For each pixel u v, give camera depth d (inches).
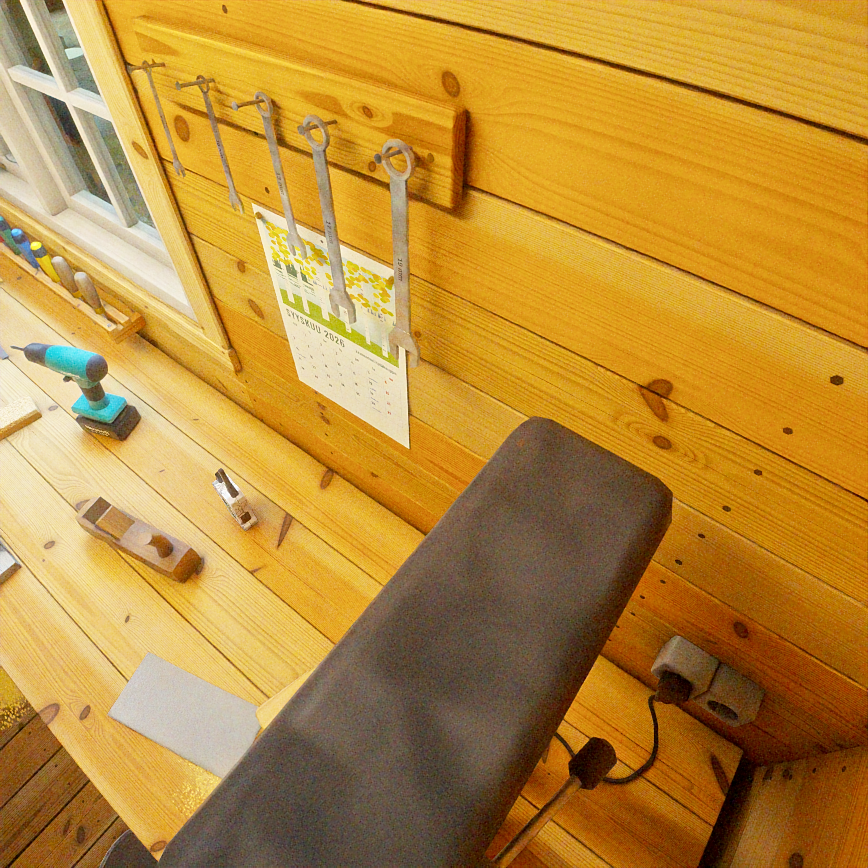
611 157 14.56
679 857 29.16
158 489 43.43
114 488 43.47
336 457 42.60
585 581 12.87
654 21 11.81
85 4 23.08
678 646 28.16
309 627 37.02
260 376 41.25
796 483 17.72
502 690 11.45
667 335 17.15
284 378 38.55
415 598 12.64
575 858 29.26
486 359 23.55
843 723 24.57
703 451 19.37
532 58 14.06
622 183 14.85
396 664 11.77
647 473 14.92
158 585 38.70
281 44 18.85
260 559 39.94
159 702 33.97
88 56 25.73
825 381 14.84
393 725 11.05
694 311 16.01
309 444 44.47
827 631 21.32
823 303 13.58
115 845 46.93
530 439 15.36
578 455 15.01
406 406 30.31
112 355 52.33
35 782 59.86
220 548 40.47
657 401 19.20
